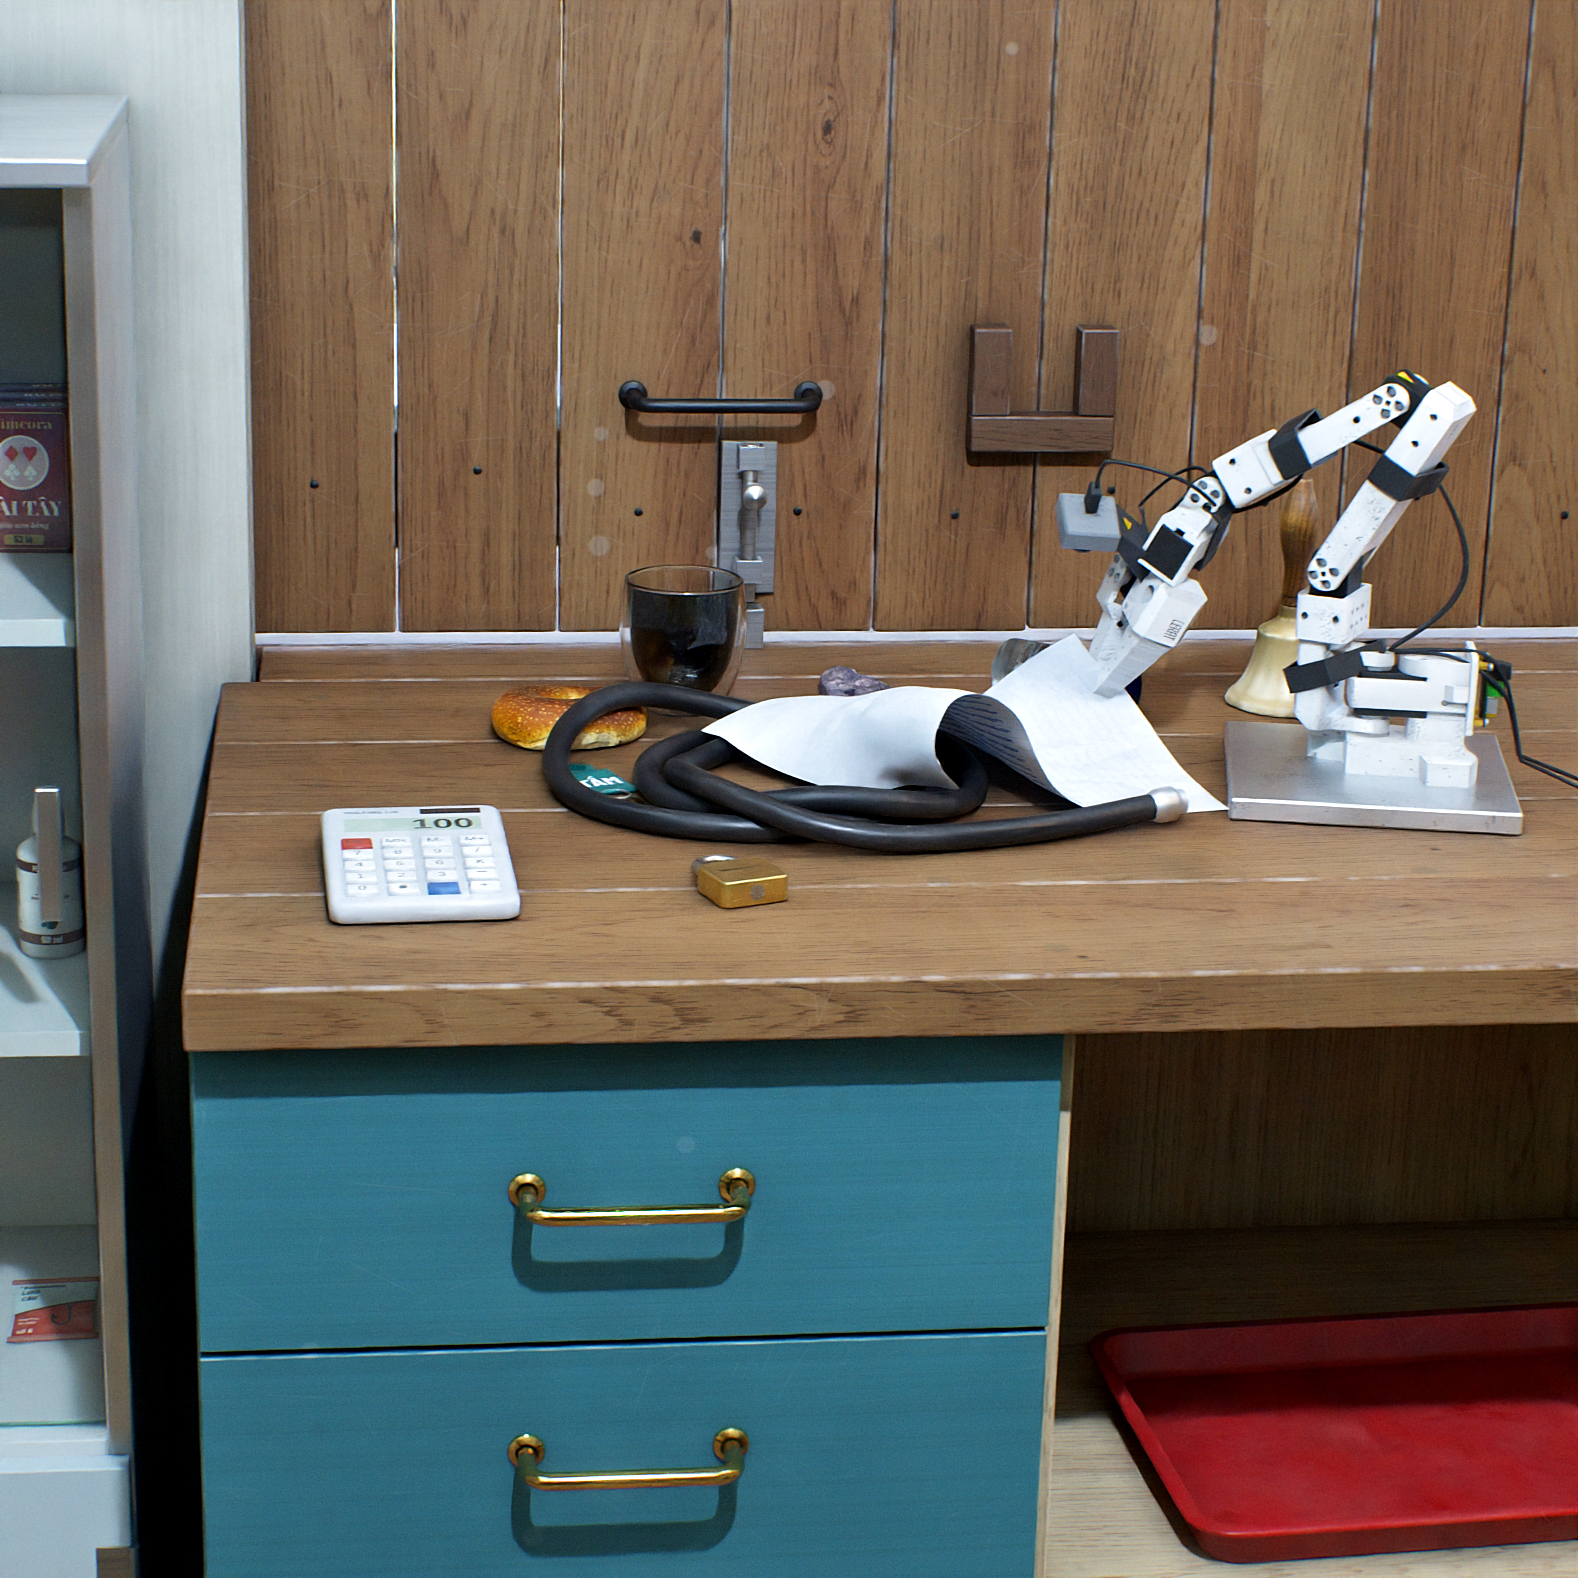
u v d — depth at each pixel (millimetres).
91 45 2209
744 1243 1882
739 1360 1903
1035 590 2498
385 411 2401
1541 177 2453
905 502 2467
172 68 2220
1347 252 2452
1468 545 2529
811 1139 1869
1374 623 2538
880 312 2424
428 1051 1826
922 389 2443
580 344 2404
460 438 2413
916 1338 1913
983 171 2402
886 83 2376
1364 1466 2192
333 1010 1779
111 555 2029
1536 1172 2569
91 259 1916
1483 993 1858
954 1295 1908
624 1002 1798
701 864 1936
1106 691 2226
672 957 1833
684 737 2183
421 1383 1883
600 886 1943
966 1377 1924
